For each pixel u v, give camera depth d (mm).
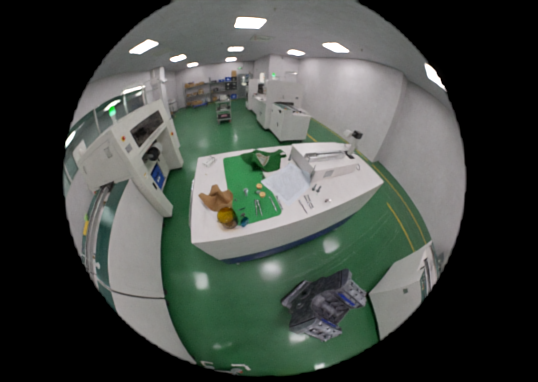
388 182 2324
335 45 1621
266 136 3350
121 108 2365
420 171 1508
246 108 5753
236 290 932
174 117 5261
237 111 5278
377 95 2005
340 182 761
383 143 2482
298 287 891
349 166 757
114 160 572
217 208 566
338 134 4125
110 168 578
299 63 4659
